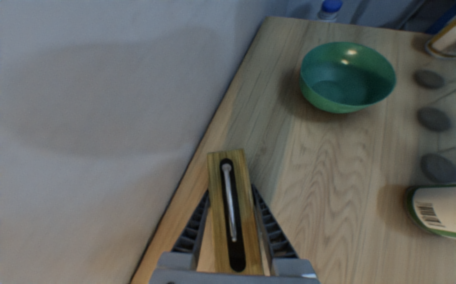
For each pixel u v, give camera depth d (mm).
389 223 198
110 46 107
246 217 153
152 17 128
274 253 106
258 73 334
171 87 187
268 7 452
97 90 110
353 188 222
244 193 161
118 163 153
